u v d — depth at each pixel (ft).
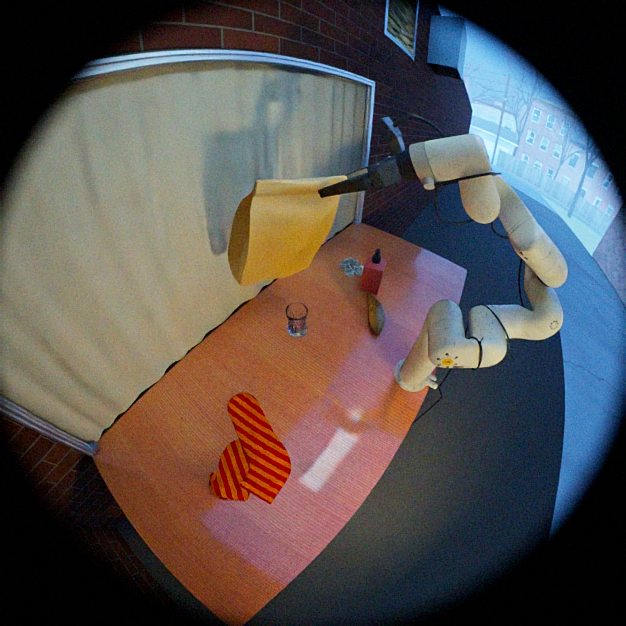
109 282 1.479
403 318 3.003
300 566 1.163
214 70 1.135
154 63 0.705
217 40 0.978
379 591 1.936
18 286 0.734
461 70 3.821
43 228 0.791
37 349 0.983
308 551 1.274
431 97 5.310
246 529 1.395
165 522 1.294
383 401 2.271
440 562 2.155
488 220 1.010
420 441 4.056
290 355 2.636
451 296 3.305
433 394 4.749
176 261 2.009
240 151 1.900
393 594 1.849
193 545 1.192
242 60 1.145
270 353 2.648
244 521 1.448
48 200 0.737
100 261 1.335
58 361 1.187
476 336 1.486
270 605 1.777
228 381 2.398
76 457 1.530
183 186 1.655
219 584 0.950
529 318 1.331
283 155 2.356
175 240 1.891
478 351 1.408
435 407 4.535
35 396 0.973
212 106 1.391
